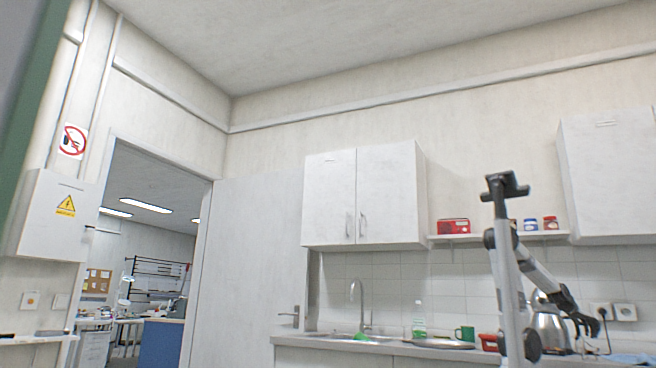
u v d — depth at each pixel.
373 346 1.912
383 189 2.445
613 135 1.976
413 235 2.275
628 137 1.945
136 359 7.089
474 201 2.499
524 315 1.382
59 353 2.132
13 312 1.970
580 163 2.004
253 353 2.719
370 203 2.456
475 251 2.401
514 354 1.218
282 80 3.461
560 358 1.629
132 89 2.754
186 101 3.165
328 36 2.871
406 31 2.788
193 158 3.226
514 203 2.391
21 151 0.229
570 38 2.538
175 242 11.317
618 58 2.365
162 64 3.028
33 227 1.985
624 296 2.019
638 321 1.965
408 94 2.897
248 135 3.549
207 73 3.398
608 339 1.958
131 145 2.709
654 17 2.356
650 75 2.273
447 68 2.865
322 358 2.047
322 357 2.049
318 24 2.751
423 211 2.461
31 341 1.881
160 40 2.987
